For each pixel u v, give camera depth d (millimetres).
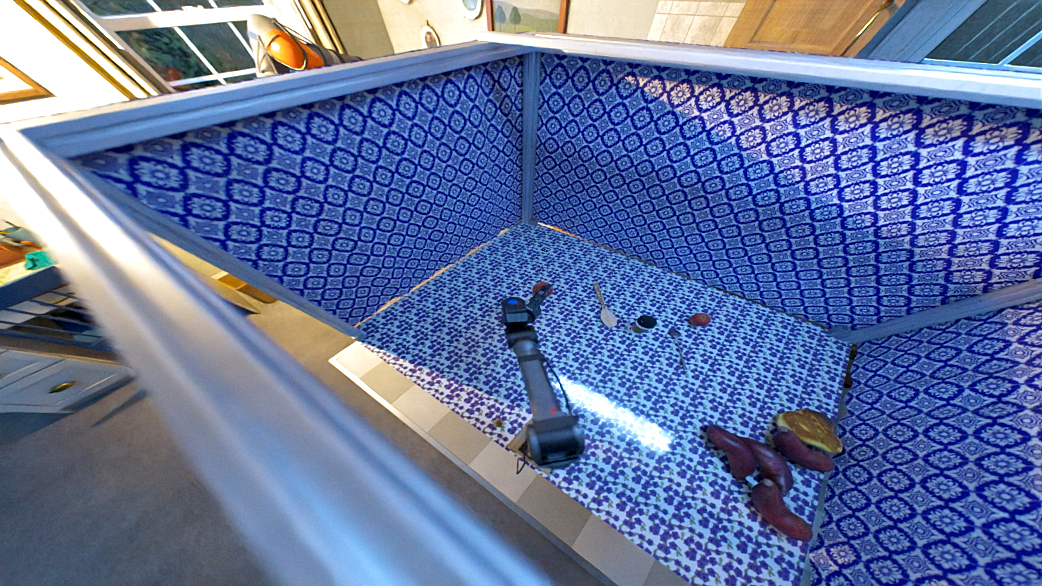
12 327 1285
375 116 616
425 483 118
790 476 656
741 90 628
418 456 1345
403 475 116
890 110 535
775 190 747
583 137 920
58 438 1410
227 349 130
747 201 806
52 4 982
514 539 1148
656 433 774
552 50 728
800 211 751
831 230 750
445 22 1567
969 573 430
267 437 113
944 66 463
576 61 760
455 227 1071
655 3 1077
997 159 514
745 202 811
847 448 724
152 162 428
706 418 799
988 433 528
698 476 709
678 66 620
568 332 989
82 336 1305
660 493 687
